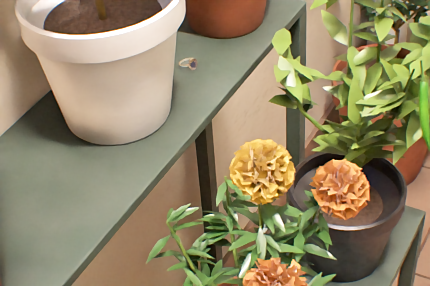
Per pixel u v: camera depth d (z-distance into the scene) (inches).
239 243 25.32
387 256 40.00
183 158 47.27
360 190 26.47
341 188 26.39
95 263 41.46
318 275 27.86
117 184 28.98
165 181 46.03
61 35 26.44
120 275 44.31
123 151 30.34
